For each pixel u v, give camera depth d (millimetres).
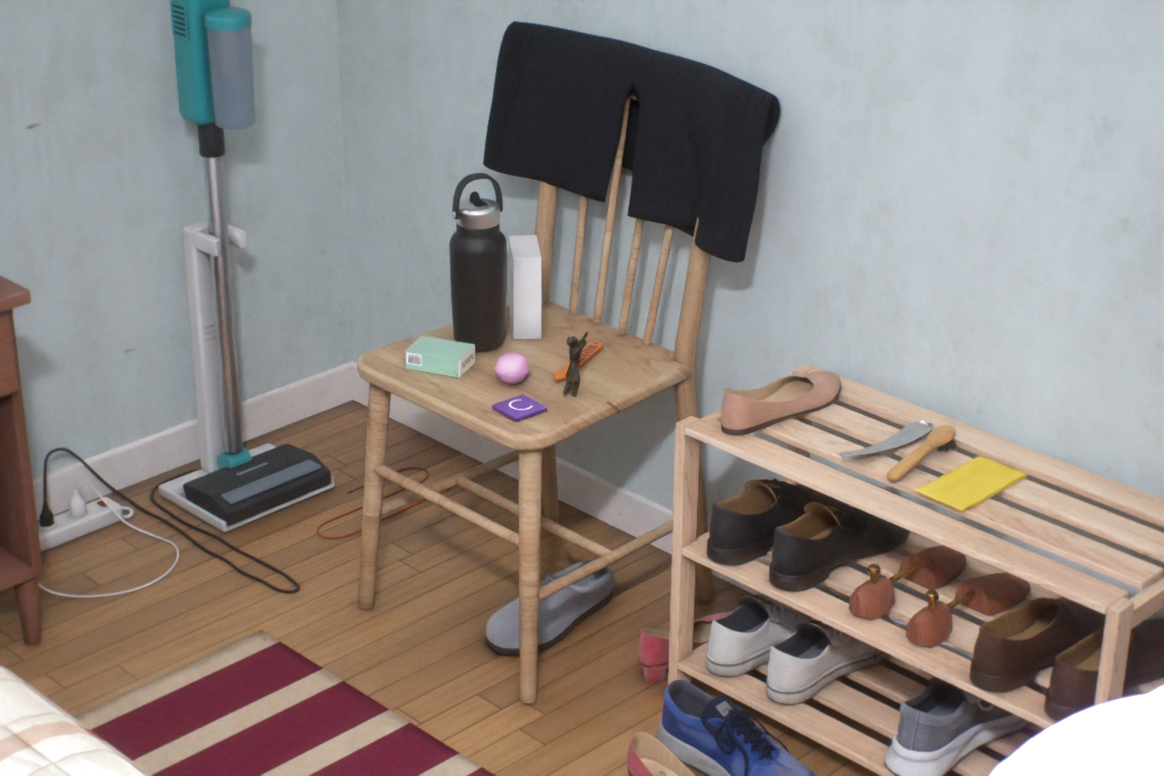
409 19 3751
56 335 3673
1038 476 2938
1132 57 2731
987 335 3036
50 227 3595
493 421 3109
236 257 3904
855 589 2959
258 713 3209
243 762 3094
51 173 3563
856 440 3282
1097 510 2833
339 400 4191
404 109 3838
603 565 3288
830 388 3125
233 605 3502
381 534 3723
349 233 4073
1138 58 2725
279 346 4047
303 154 3942
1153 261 2801
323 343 4125
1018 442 3055
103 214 3664
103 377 3773
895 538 3140
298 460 3855
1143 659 2798
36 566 3319
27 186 3538
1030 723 3073
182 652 3370
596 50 3317
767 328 3347
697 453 3098
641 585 3570
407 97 3821
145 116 3663
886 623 2950
